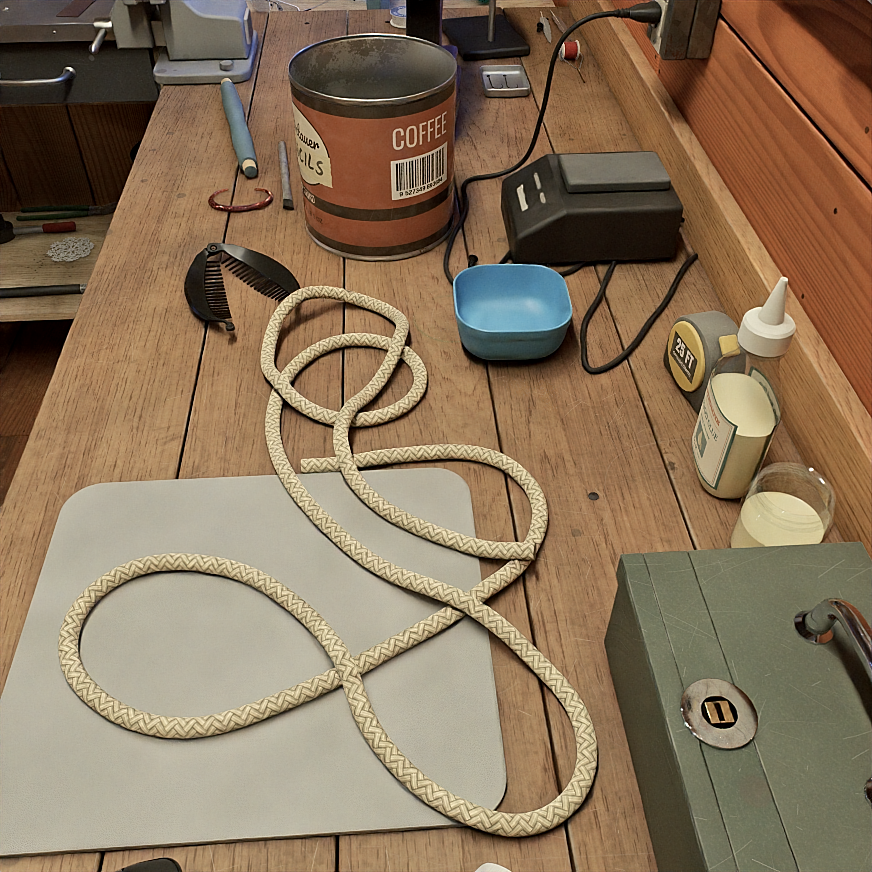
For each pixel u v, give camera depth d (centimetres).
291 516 61.9
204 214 92.7
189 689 52.1
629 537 61.3
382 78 88.9
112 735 50.0
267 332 74.9
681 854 41.1
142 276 84.3
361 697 49.8
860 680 43.8
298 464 66.3
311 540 60.4
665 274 85.0
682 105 95.3
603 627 56.0
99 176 216.1
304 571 58.4
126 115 205.9
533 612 56.8
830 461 62.3
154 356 75.5
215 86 116.5
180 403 71.2
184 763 48.9
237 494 63.4
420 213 84.1
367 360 75.3
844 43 62.0
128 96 155.1
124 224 91.1
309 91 76.4
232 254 85.1
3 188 216.5
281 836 46.1
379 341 75.6
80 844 45.7
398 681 52.6
